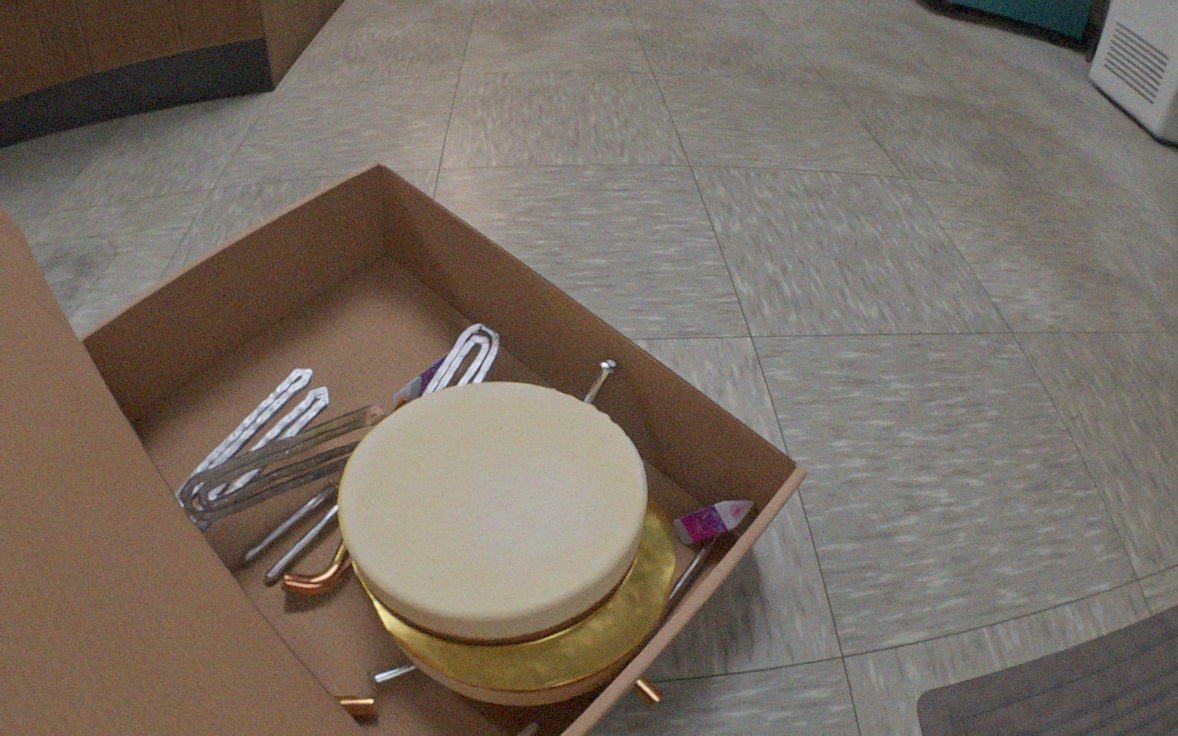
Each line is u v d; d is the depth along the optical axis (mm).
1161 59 1058
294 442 420
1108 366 617
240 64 958
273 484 452
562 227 732
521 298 501
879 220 775
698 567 448
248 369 509
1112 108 1260
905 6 1569
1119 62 1208
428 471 402
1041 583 443
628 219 746
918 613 434
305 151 852
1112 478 512
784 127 932
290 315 549
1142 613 413
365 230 565
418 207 528
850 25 1351
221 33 912
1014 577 449
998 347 629
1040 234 791
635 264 691
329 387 510
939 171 882
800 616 436
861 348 619
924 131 974
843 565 463
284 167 823
